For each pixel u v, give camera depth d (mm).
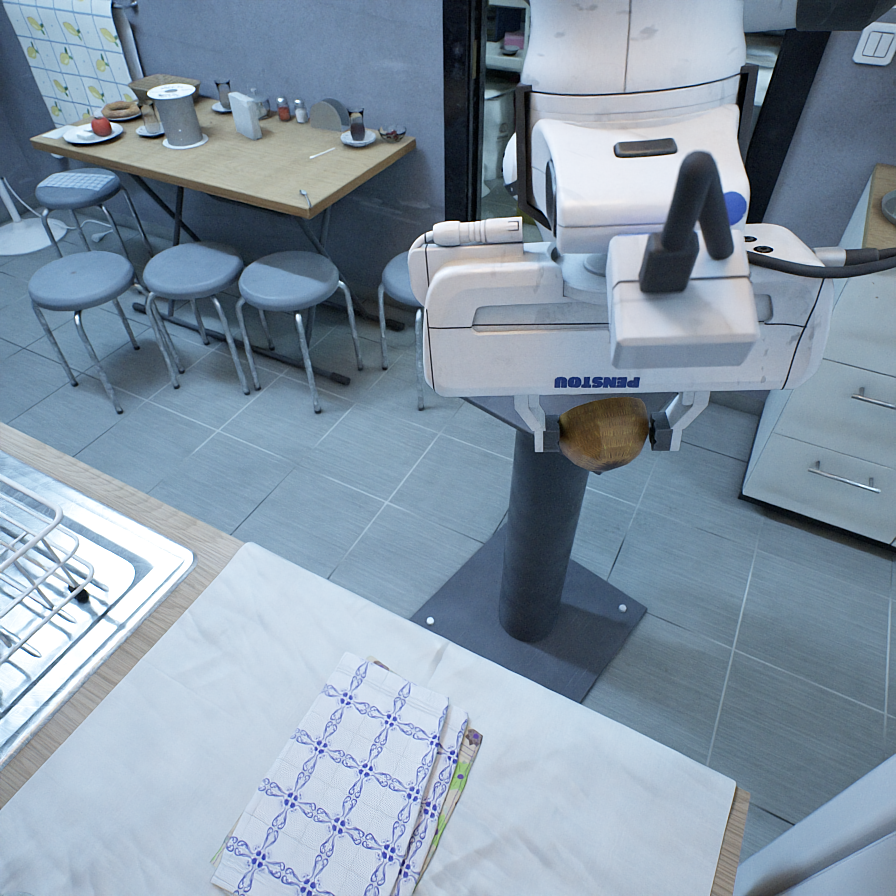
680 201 137
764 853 655
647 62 221
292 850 522
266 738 594
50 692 626
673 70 222
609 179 216
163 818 548
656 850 527
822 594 1713
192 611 690
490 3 3155
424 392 2330
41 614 695
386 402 2293
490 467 2059
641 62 222
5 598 710
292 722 605
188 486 2015
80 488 820
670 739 1450
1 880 517
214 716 609
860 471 1629
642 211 209
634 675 1559
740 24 232
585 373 327
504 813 548
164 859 526
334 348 2528
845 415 1552
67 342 2577
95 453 2124
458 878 514
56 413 2270
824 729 1462
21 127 3187
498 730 597
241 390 2349
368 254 2615
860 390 1482
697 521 1894
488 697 618
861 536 1826
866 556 1799
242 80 2365
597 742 586
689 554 1810
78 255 2169
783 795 1366
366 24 2003
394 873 509
